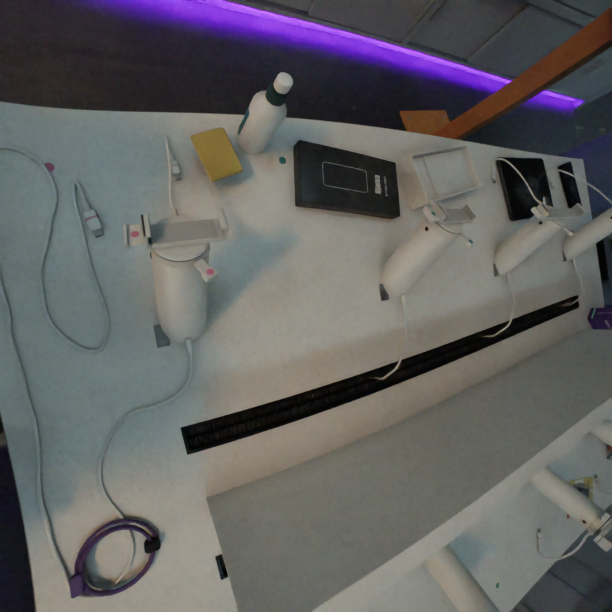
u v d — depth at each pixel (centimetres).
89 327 34.8
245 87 138.4
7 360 31.2
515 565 66.6
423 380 55.7
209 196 41.5
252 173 44.1
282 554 27.6
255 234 44.0
